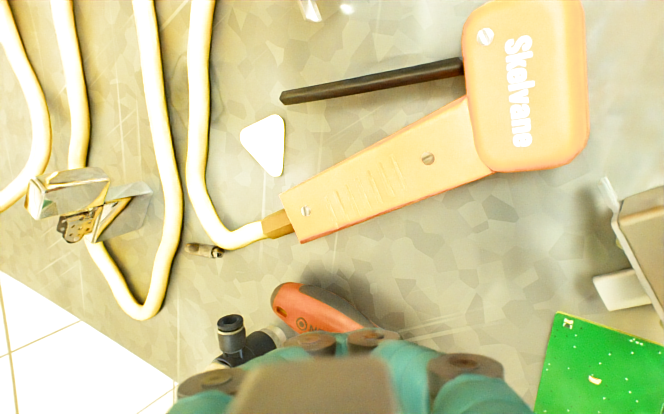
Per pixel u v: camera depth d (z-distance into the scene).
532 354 0.206
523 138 0.160
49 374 0.574
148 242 0.341
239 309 0.307
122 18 0.289
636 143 0.165
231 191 0.281
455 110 0.172
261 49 0.240
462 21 0.184
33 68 0.354
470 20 0.162
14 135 0.397
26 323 0.531
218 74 0.260
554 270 0.191
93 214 0.296
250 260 0.288
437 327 0.228
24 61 0.348
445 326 0.226
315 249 0.257
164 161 0.291
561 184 0.181
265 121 0.249
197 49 0.251
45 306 0.541
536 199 0.187
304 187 0.221
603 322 0.187
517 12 0.152
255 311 0.299
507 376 0.215
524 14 0.151
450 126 0.174
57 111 0.355
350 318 0.234
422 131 0.181
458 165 0.176
